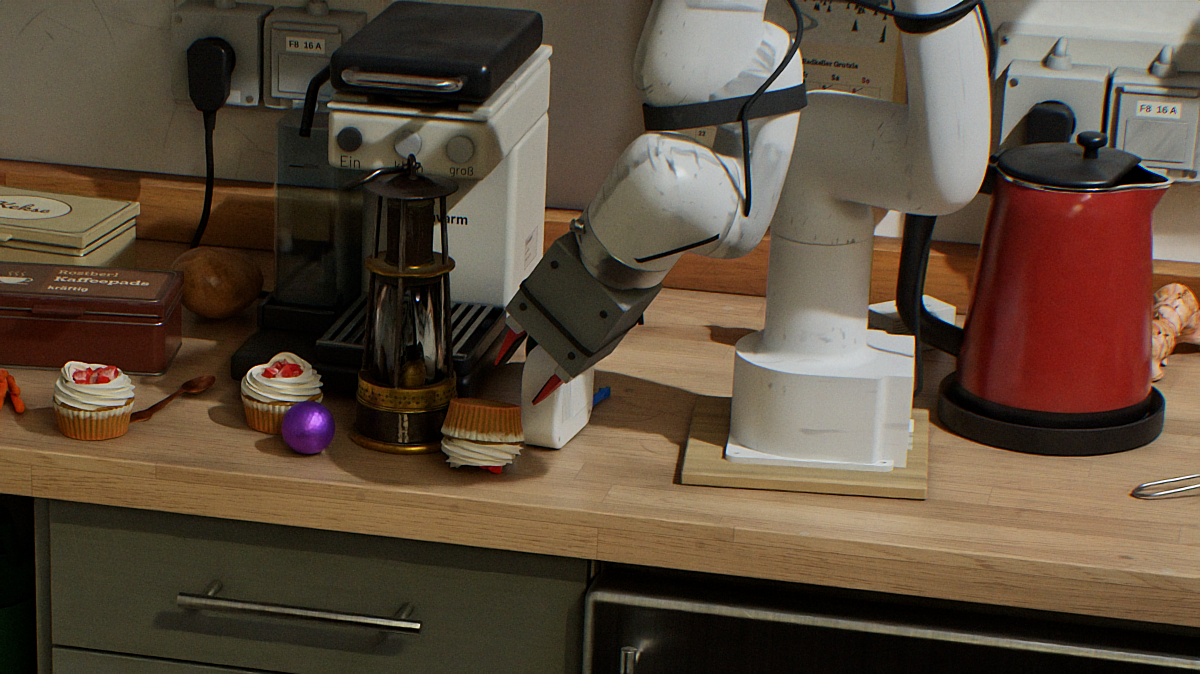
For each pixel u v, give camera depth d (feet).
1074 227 9.267
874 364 9.212
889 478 9.142
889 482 9.115
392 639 9.438
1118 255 9.309
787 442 9.215
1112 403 9.425
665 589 9.088
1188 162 10.039
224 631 9.567
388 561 9.358
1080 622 8.982
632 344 10.253
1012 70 10.141
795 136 8.586
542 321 8.865
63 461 9.363
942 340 9.710
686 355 10.166
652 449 9.436
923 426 9.514
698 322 10.449
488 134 9.530
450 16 9.933
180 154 11.186
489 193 9.956
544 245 10.808
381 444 9.384
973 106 8.708
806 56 10.422
